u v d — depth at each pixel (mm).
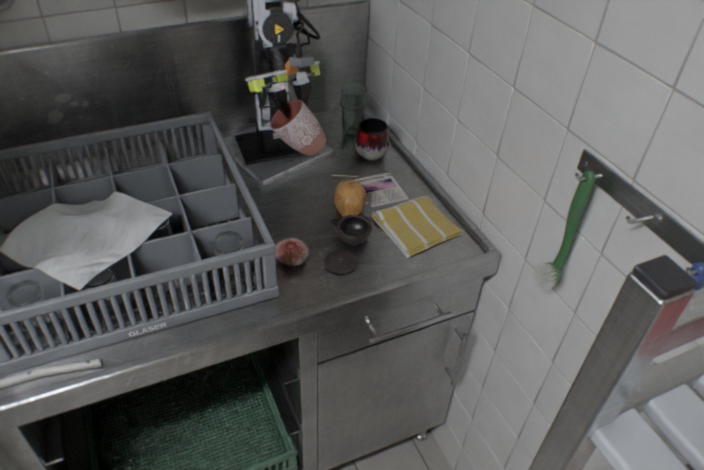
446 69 1279
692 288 327
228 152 1271
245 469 1477
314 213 1346
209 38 1412
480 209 1294
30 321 952
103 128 1445
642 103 829
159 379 1050
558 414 440
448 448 1795
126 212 1162
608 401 389
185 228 1198
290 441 1538
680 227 812
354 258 1233
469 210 1338
